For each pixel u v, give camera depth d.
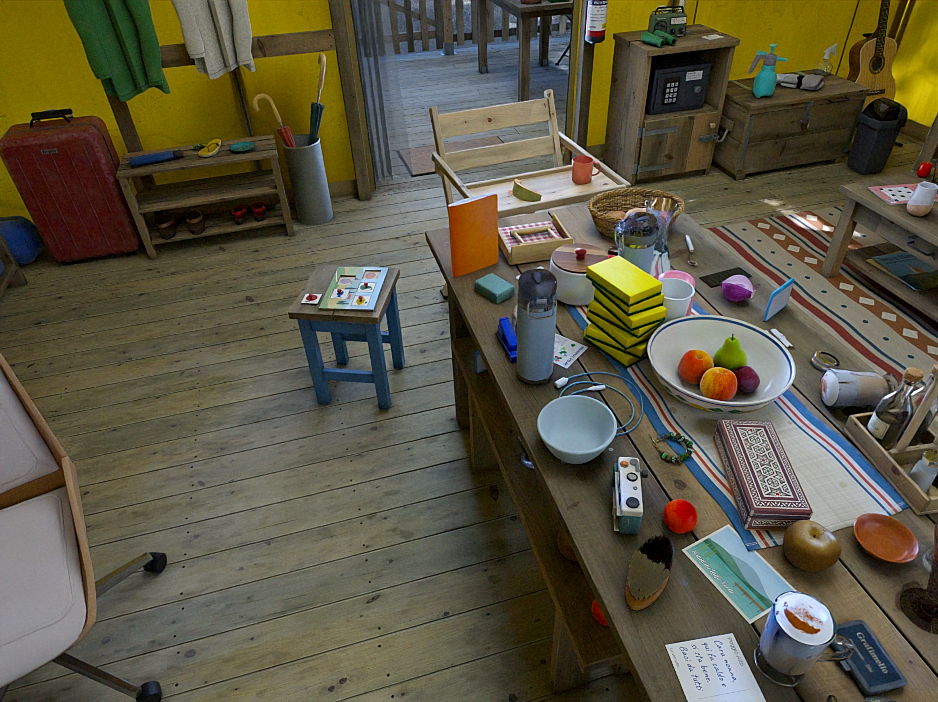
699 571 1.040
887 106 3.700
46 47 3.085
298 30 3.338
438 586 1.870
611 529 1.108
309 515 2.082
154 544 2.015
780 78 3.871
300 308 2.213
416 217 3.691
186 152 3.326
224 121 3.505
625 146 3.874
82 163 3.099
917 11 4.162
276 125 3.592
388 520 2.057
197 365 2.704
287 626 1.790
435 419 2.407
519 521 2.038
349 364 2.676
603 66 3.907
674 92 3.669
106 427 2.432
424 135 4.702
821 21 4.122
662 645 0.948
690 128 3.760
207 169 3.629
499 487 2.146
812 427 1.277
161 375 2.661
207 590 1.885
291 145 3.444
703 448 1.244
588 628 1.292
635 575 0.994
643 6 3.759
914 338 2.676
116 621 1.819
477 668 1.682
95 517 2.105
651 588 0.975
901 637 0.946
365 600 1.843
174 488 2.189
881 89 4.150
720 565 1.046
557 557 1.421
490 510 2.074
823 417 1.299
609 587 1.024
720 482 1.178
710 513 1.127
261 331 2.877
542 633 1.750
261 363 2.701
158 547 2.006
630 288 1.332
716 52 3.675
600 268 1.398
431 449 2.289
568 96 3.943
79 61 3.155
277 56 3.385
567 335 1.539
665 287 1.481
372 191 3.984
